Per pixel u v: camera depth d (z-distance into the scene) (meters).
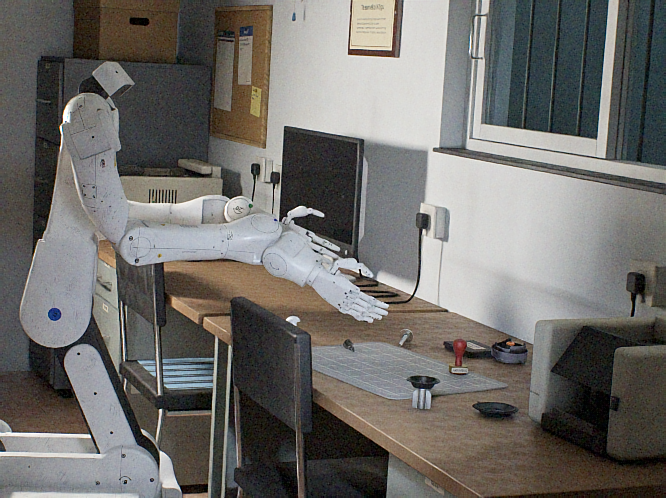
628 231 2.903
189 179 5.032
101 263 4.463
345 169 3.834
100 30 5.359
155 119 5.454
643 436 2.283
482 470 2.206
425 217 3.661
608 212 2.971
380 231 4.044
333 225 3.907
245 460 3.061
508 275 3.361
